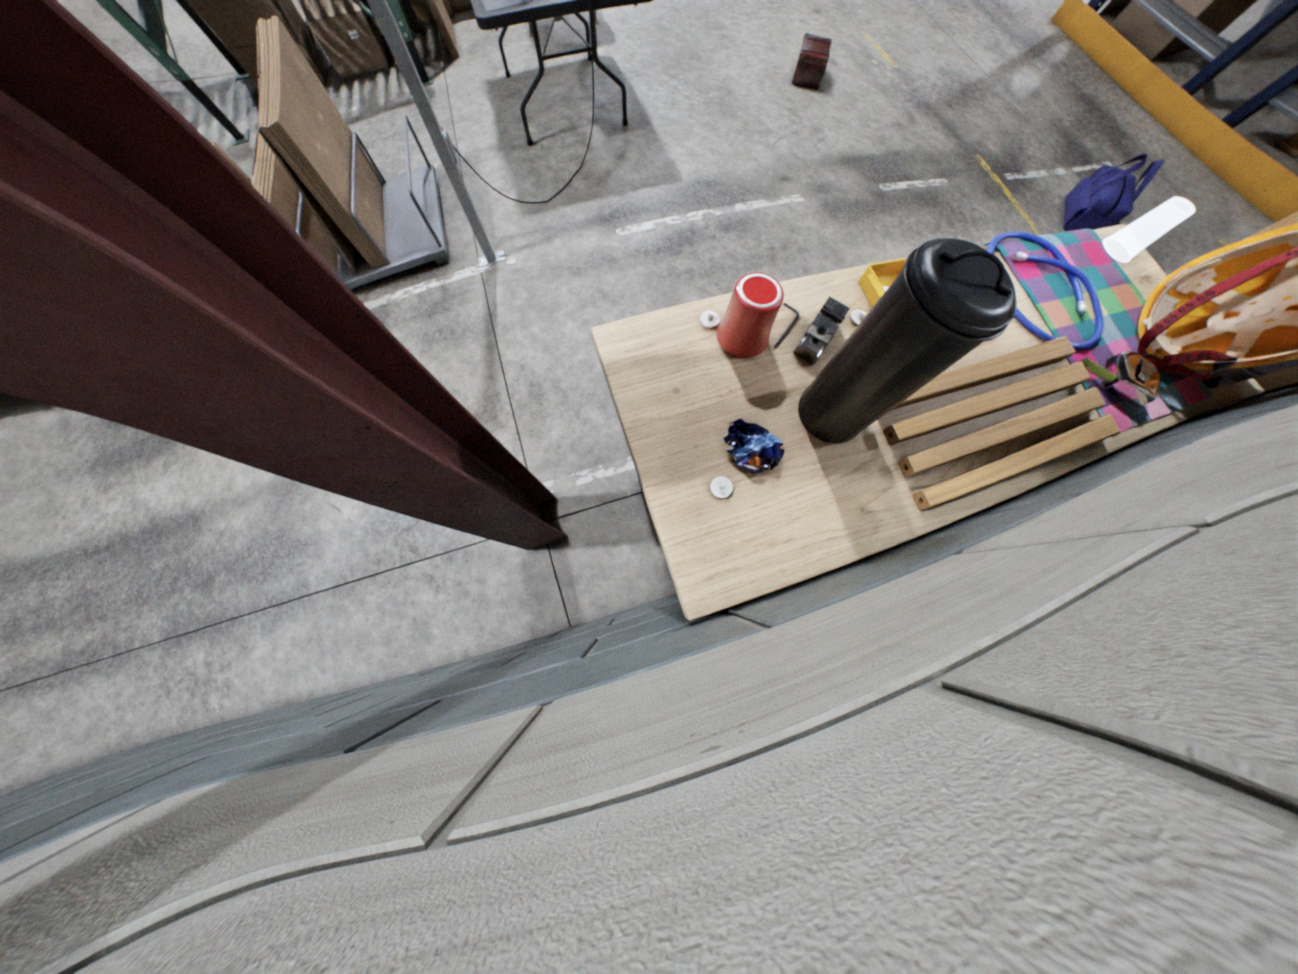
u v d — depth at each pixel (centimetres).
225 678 121.7
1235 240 184.0
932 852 6.4
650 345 58.5
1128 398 56.9
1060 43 228.0
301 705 105.5
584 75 201.3
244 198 24.5
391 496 54.9
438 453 67.5
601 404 149.2
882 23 227.7
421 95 95.3
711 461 54.4
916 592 27.1
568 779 15.7
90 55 17.7
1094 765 6.7
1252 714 6.5
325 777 23.8
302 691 122.2
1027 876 5.2
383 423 38.1
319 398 30.3
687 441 55.0
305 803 19.1
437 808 15.5
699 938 6.3
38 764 113.2
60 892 17.2
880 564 45.3
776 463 53.1
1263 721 6.4
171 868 15.0
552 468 143.0
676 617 64.5
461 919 8.1
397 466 46.9
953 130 198.2
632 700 25.1
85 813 33.5
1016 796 6.8
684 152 183.7
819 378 49.6
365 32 188.5
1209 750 6.1
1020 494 59.2
